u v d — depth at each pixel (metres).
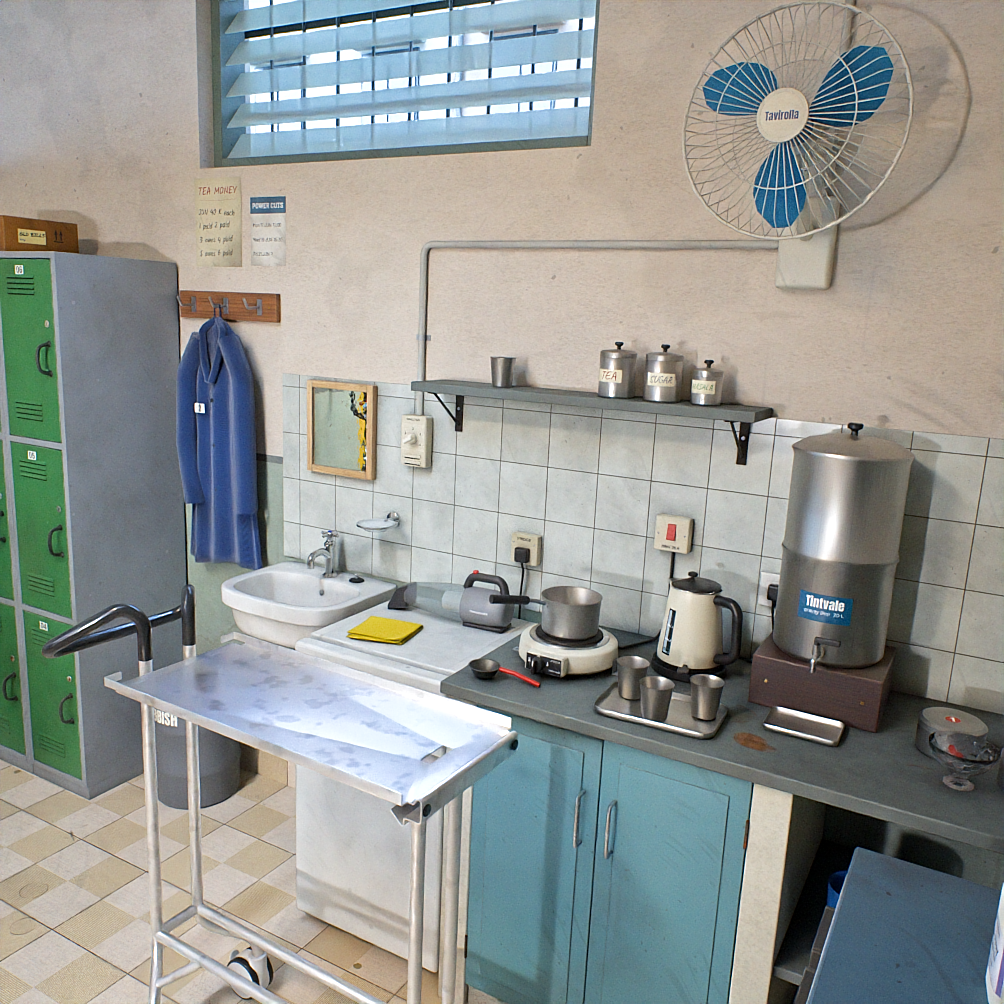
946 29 1.824
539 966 2.032
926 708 1.816
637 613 2.375
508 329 2.436
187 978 2.235
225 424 2.930
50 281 2.651
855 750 1.773
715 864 1.770
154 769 1.921
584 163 2.252
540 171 2.314
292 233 2.754
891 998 0.859
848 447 1.810
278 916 2.478
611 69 2.179
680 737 1.795
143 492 3.022
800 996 0.942
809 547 1.872
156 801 1.939
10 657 3.089
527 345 2.415
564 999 2.012
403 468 2.681
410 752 1.564
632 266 2.234
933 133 1.865
